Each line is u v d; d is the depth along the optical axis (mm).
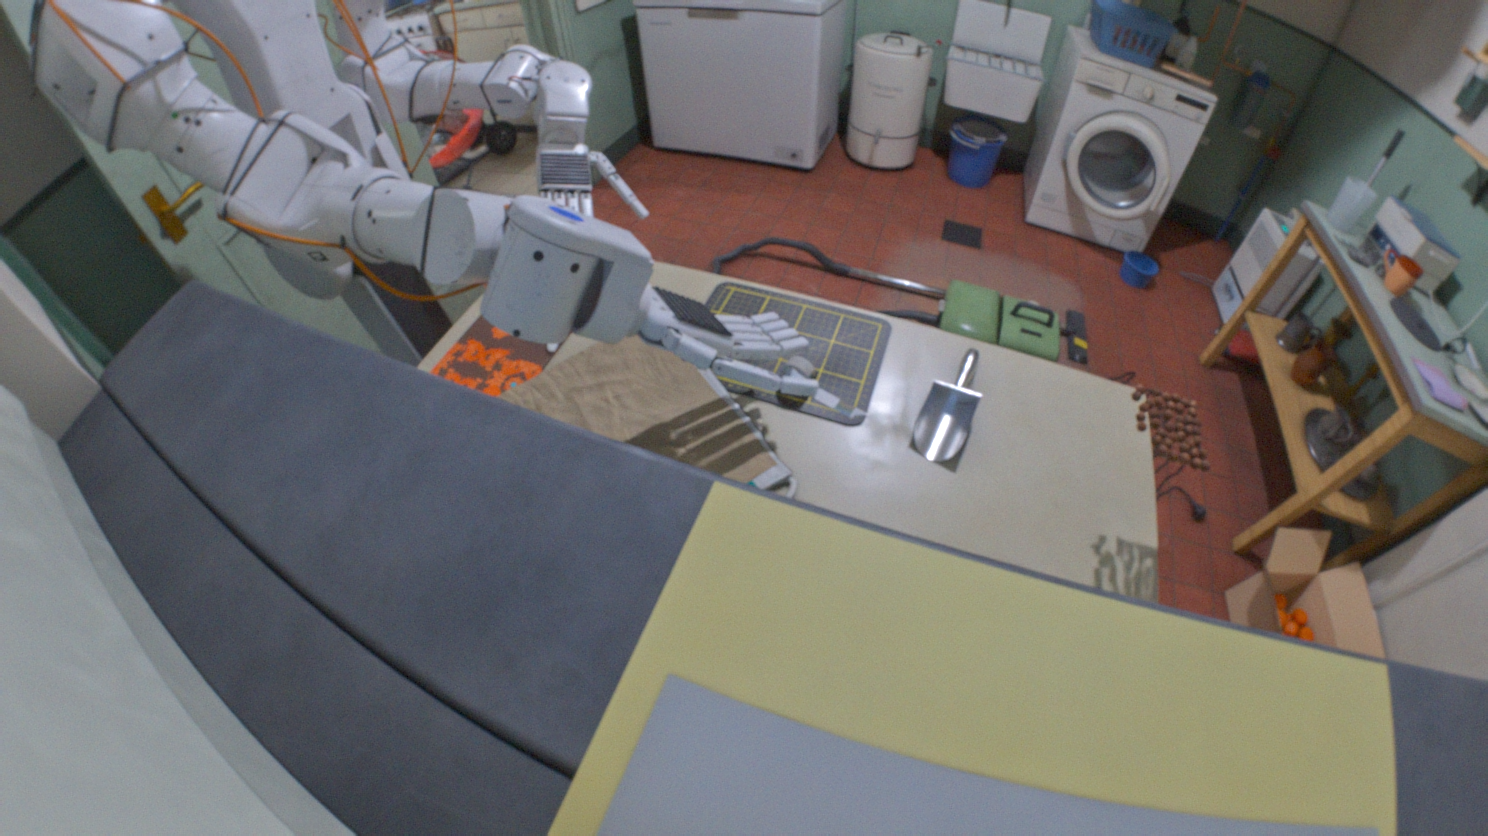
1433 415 676
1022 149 2525
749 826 95
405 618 122
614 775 101
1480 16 586
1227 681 104
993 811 93
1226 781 89
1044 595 124
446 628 121
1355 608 929
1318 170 1555
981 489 524
